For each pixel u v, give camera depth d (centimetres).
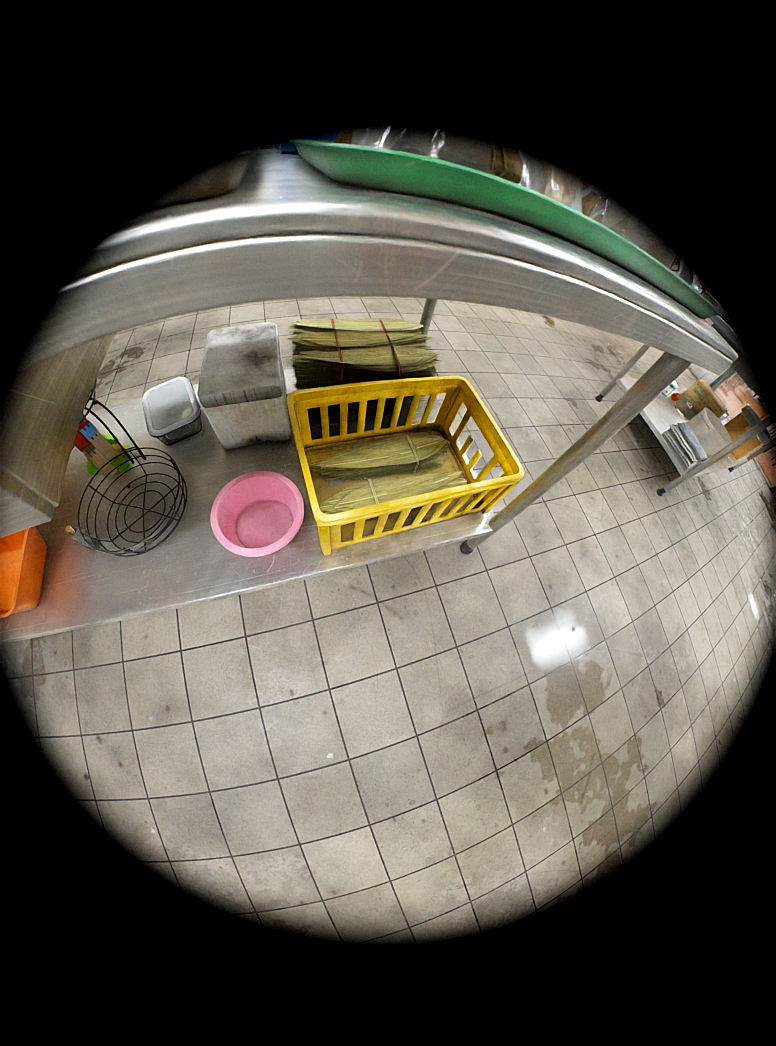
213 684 67.5
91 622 50.3
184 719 62.4
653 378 29.1
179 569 59.1
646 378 30.0
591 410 145.0
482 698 77.2
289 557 64.6
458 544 95.5
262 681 70.3
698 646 96.3
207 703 65.3
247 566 62.2
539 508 107.8
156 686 64.0
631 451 138.1
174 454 69.9
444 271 11.0
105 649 64.1
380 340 71.0
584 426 136.6
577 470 121.1
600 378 165.7
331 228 8.3
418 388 68.6
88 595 52.2
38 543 49.0
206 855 48.4
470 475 78.6
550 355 162.1
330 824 58.3
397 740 69.7
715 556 121.9
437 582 89.1
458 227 9.1
